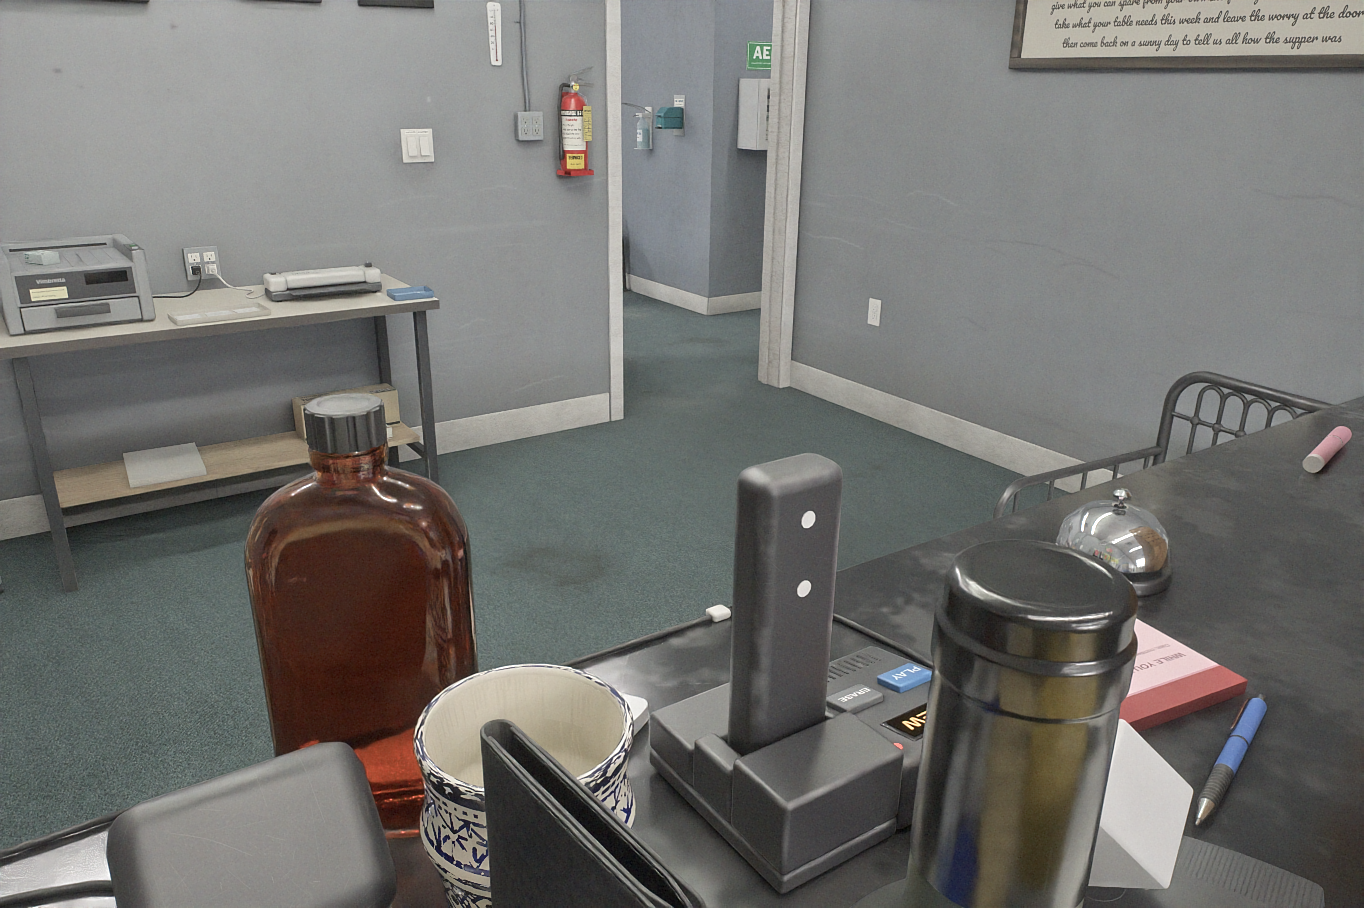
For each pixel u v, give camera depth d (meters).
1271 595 0.714
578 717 0.399
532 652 2.619
